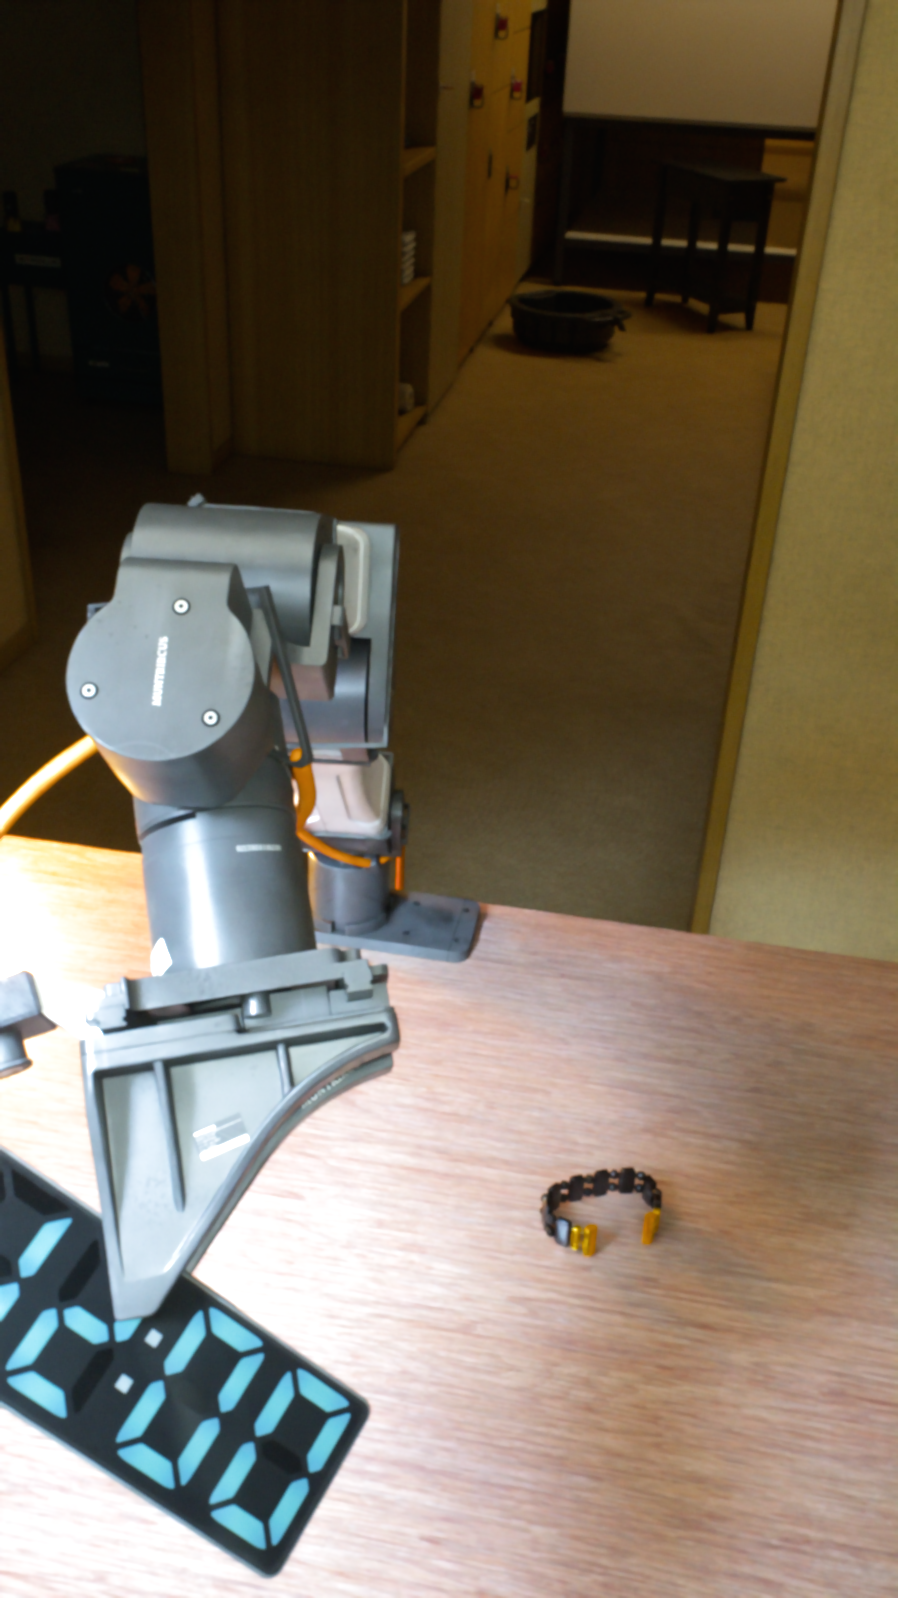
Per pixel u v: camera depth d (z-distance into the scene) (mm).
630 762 2938
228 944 473
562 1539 701
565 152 6498
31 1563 681
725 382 5469
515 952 1098
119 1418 444
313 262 4169
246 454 4510
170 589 441
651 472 4525
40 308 5106
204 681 432
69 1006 478
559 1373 781
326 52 3883
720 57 6175
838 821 2027
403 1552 692
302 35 3873
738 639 1908
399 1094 960
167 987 458
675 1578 687
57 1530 695
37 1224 445
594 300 5964
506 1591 678
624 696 3191
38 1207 447
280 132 4008
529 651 3370
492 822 2719
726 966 1094
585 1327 807
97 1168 445
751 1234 869
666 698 3191
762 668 1931
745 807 2044
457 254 5002
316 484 4302
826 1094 978
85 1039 448
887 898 2075
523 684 3222
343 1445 470
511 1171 905
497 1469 731
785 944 2149
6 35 4666
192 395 4206
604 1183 884
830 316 1691
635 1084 978
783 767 2000
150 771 435
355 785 891
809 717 1954
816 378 1729
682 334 6095
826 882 2081
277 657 484
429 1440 743
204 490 4217
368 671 771
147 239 4550
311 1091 457
